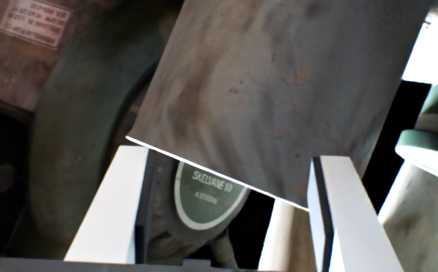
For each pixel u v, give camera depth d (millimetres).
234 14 277
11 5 560
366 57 277
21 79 538
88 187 476
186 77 281
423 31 617
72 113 463
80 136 465
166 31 493
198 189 506
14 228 515
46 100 472
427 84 5741
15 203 530
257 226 5466
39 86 528
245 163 268
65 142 464
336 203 178
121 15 491
